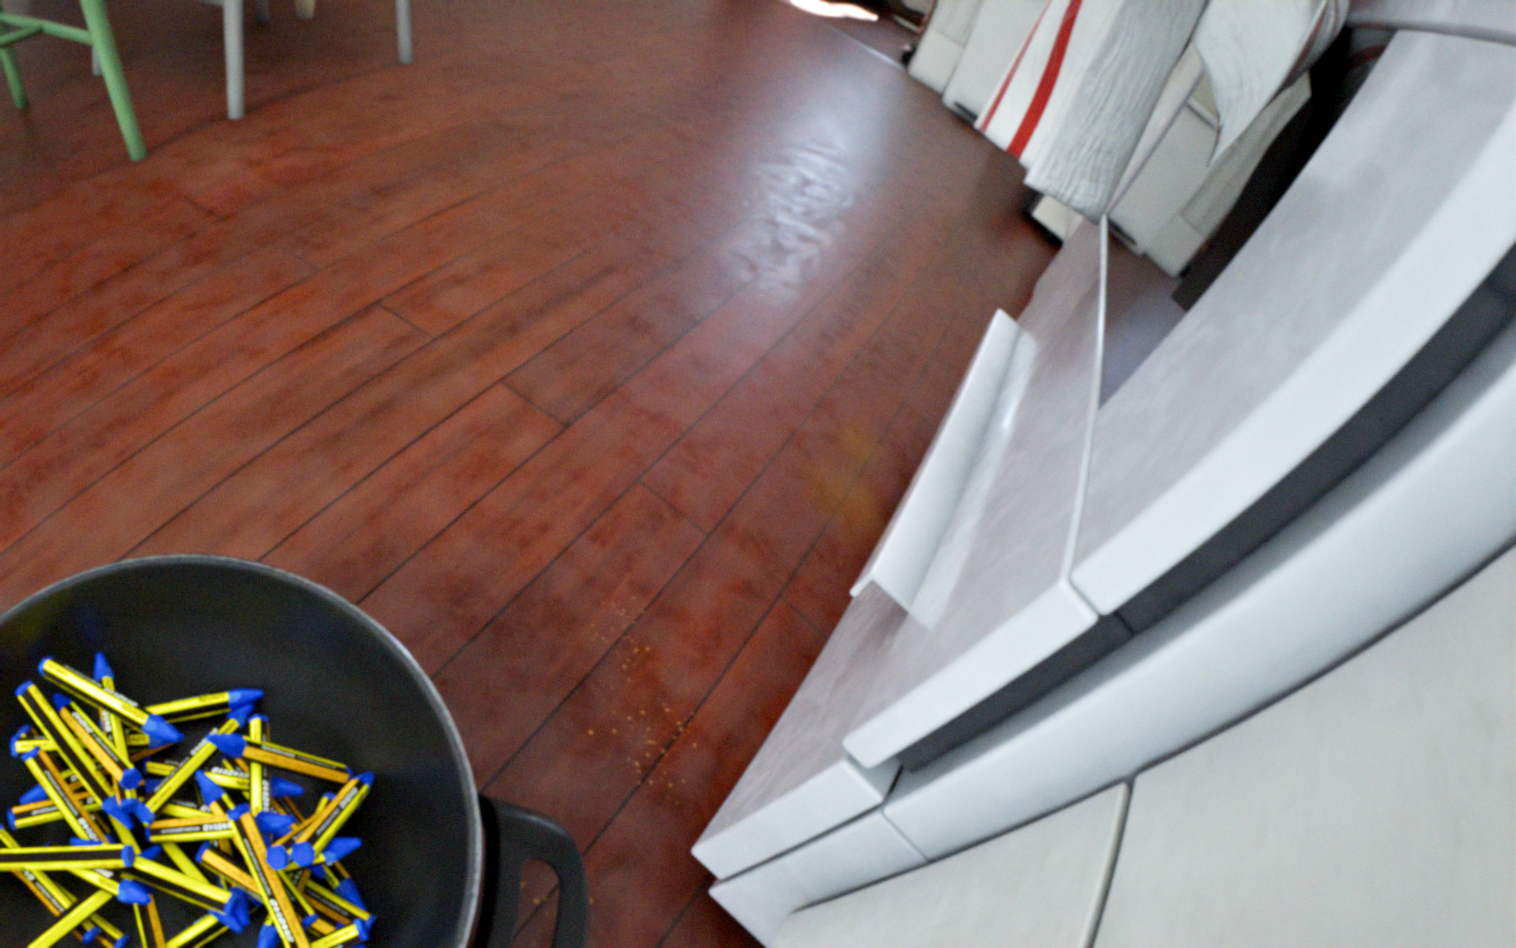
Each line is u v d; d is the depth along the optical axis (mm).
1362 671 86
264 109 918
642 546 623
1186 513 129
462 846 396
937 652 258
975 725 251
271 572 443
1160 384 161
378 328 711
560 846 400
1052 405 284
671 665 580
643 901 507
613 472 654
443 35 1106
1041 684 215
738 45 1318
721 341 751
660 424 685
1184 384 143
